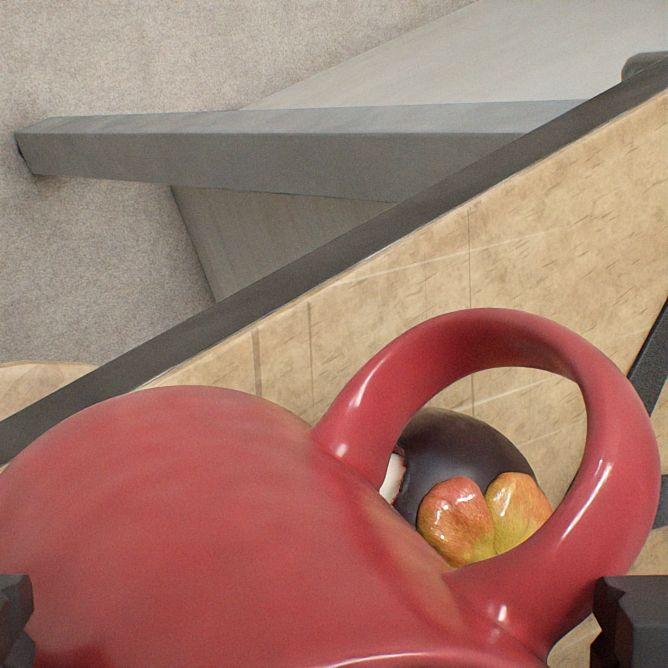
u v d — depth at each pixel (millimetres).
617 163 335
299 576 135
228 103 1106
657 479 151
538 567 141
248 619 127
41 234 1018
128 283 1074
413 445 259
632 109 338
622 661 129
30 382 554
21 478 189
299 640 122
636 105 339
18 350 1022
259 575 136
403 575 141
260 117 678
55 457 187
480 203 307
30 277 1018
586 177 328
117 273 1066
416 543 160
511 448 271
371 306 290
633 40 822
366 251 294
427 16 1228
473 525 248
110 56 1029
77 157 882
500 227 312
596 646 142
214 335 273
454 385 311
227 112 729
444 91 866
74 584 149
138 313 1084
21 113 991
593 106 352
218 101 1099
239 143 664
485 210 308
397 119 559
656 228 349
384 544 150
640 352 352
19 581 134
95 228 1046
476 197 308
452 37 1069
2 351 1013
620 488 144
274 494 159
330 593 132
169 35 1059
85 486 172
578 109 354
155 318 1096
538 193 318
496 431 273
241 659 120
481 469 258
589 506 142
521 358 187
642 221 345
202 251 1097
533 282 322
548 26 970
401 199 561
